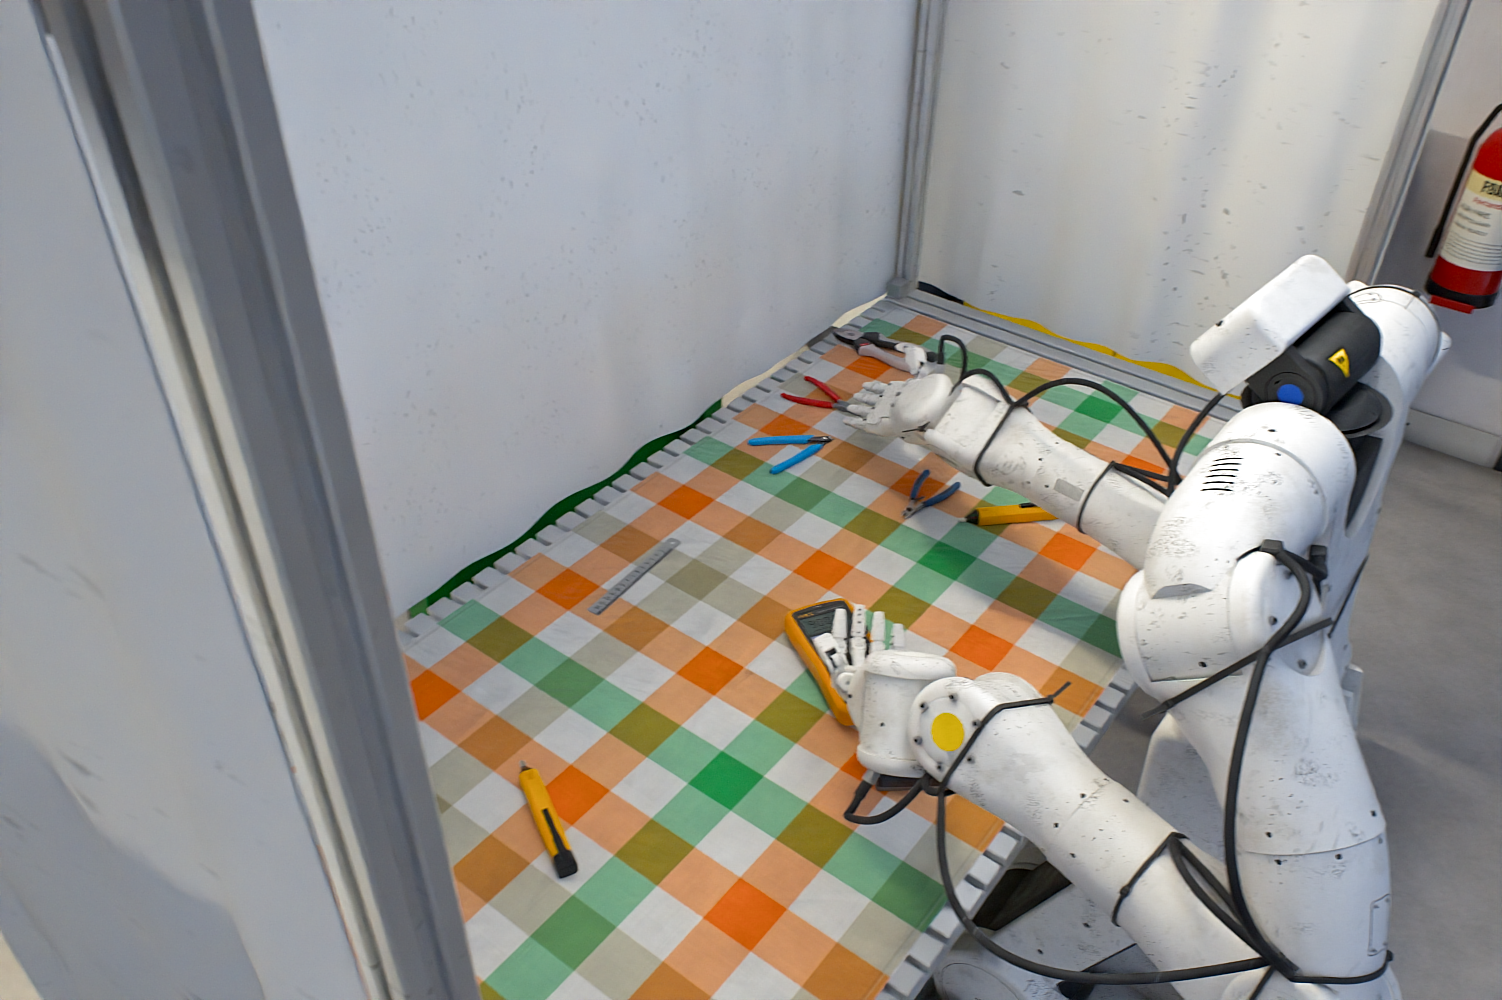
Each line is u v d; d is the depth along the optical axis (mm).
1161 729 1084
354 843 382
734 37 1547
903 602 1486
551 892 1154
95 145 258
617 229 1513
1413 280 2935
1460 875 2075
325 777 368
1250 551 800
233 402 280
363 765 365
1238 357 905
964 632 1445
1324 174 1645
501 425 1468
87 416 285
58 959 982
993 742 920
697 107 1538
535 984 1079
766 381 1891
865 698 1025
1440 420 3048
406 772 383
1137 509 1274
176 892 533
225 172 264
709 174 1615
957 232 2058
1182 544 804
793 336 1939
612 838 1204
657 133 1493
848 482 1681
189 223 254
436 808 404
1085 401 1854
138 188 262
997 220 1986
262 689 323
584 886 1160
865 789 1010
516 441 1506
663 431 1764
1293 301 905
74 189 239
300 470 312
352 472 317
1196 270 1841
